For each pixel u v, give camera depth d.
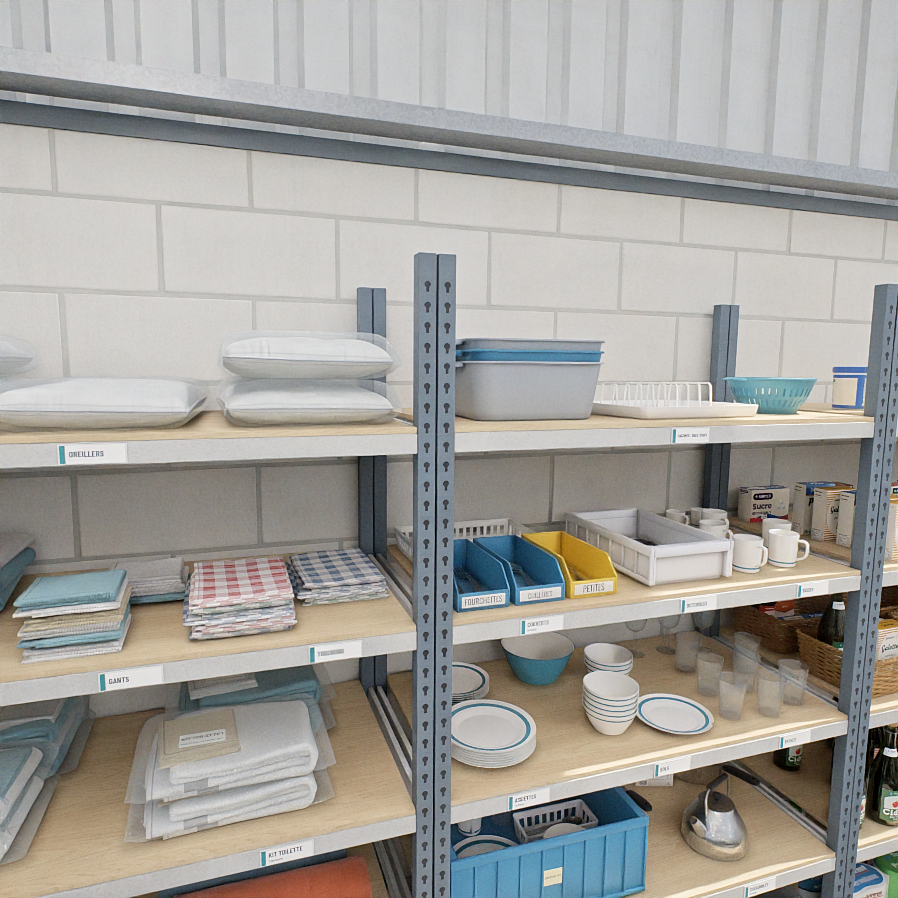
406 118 1.663
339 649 1.248
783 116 2.236
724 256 2.167
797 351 2.313
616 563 1.649
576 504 2.097
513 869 1.507
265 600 1.235
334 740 1.592
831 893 1.791
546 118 1.986
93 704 1.703
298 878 1.524
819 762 2.182
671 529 1.787
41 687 1.092
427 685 1.318
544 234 1.954
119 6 1.599
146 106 1.567
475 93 1.885
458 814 1.379
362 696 1.806
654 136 2.086
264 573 1.354
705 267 2.148
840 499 1.916
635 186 2.025
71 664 1.116
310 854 1.279
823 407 2.042
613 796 1.717
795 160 2.066
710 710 1.746
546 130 1.788
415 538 1.288
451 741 1.497
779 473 2.354
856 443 2.459
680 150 1.929
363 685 1.876
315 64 1.738
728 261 2.175
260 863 1.249
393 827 1.333
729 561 1.582
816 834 1.860
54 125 1.521
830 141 2.312
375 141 1.818
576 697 1.809
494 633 1.355
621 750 1.559
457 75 1.862
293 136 1.691
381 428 1.228
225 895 1.474
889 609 2.190
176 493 1.706
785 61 2.212
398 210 1.805
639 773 1.521
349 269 1.781
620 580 1.584
